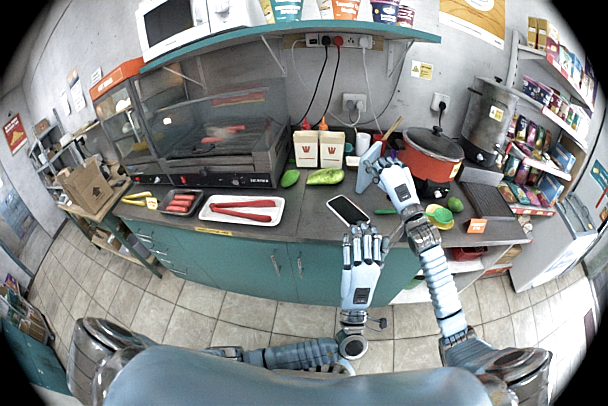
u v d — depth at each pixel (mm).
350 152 941
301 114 926
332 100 851
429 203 660
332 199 695
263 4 377
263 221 646
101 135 1118
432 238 377
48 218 1548
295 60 734
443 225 574
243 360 329
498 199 629
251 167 688
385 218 628
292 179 748
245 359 331
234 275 981
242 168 696
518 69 385
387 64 674
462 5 333
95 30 442
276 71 781
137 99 537
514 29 257
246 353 340
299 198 726
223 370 82
